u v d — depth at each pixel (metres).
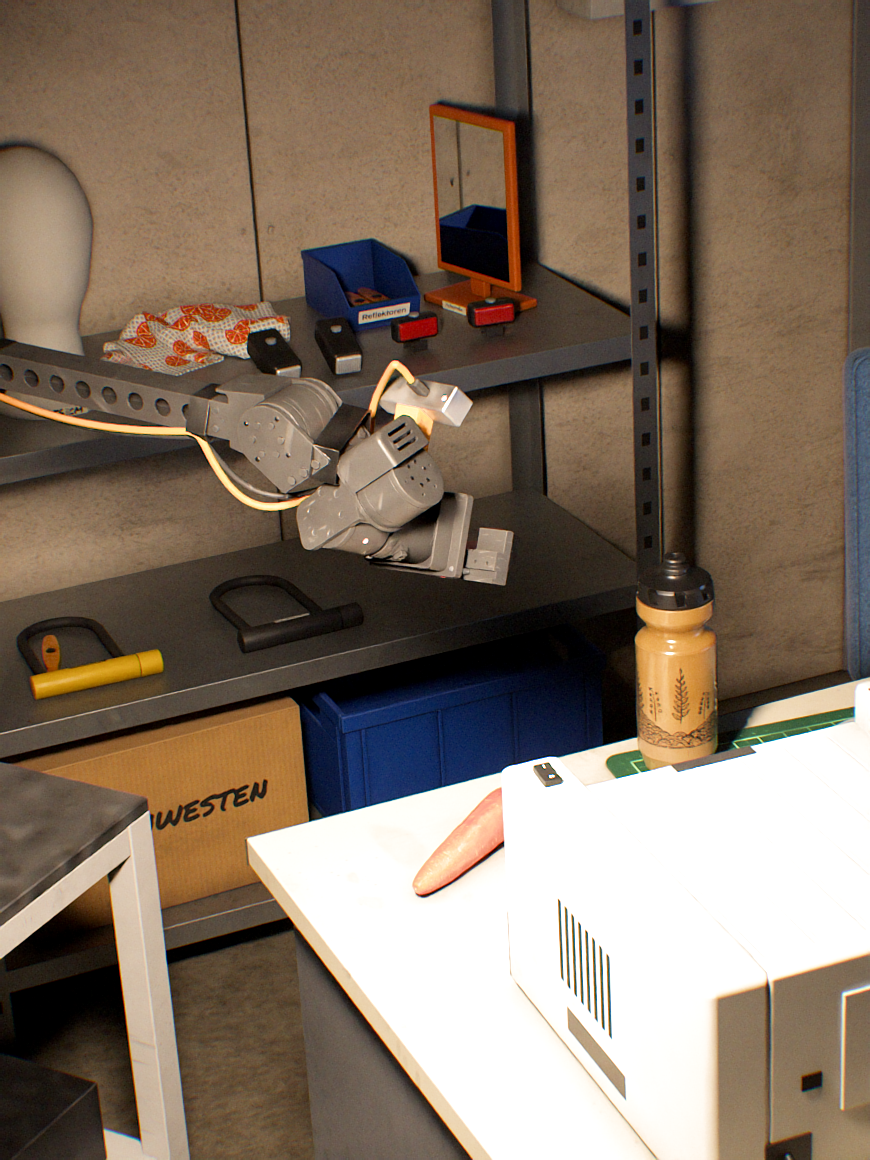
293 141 3.438
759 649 4.086
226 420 2.050
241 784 3.349
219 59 3.353
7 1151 2.567
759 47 3.676
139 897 2.562
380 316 3.346
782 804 1.914
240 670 3.246
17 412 3.106
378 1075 2.093
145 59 3.313
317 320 3.218
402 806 2.281
